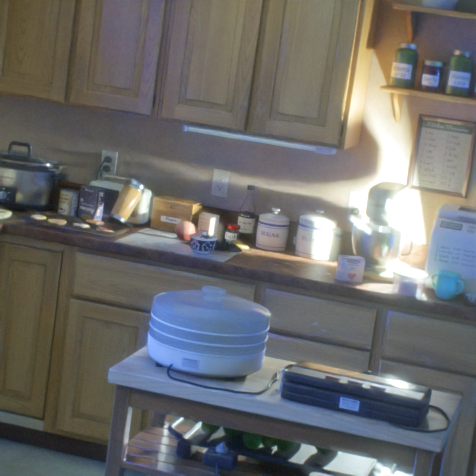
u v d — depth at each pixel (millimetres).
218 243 5463
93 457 5574
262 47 5379
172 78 5472
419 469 3556
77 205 5780
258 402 3633
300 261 5437
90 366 5418
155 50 5475
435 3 5320
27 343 5505
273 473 3843
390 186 5322
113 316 5361
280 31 5332
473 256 5132
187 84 5463
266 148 5748
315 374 3656
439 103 5531
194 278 5250
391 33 5543
